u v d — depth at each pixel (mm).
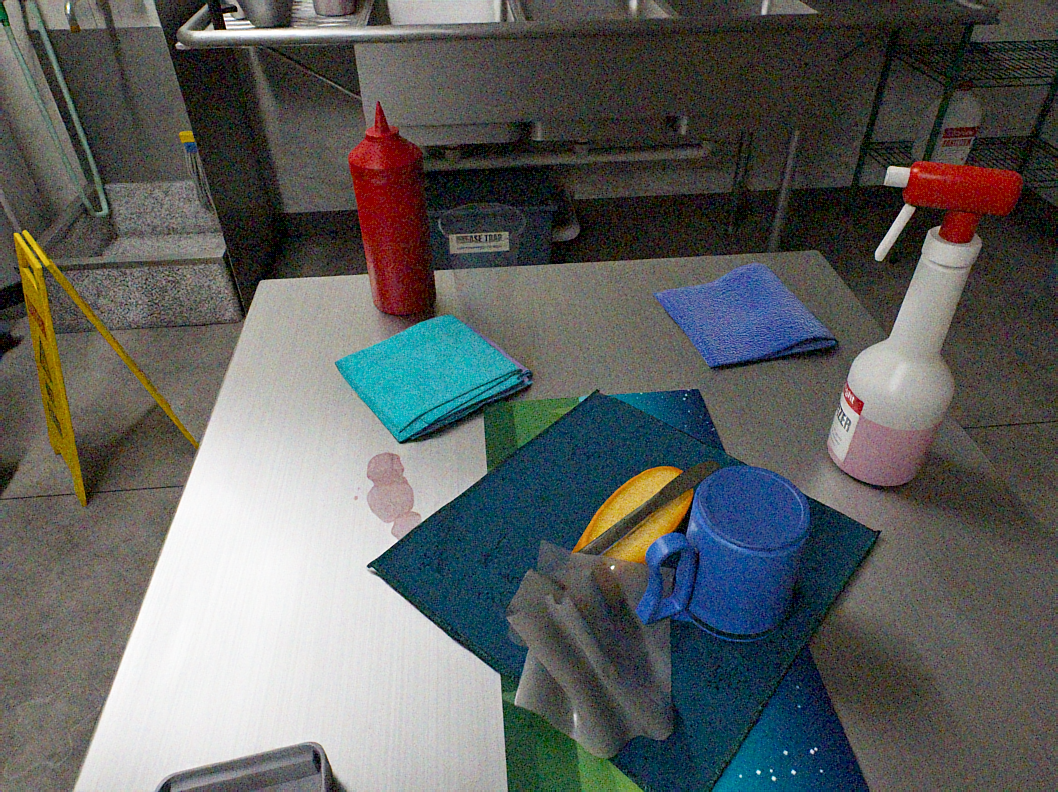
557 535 629
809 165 3029
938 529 639
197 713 514
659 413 753
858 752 492
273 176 2833
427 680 533
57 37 2468
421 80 2050
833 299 926
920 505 660
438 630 564
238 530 641
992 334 2439
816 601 576
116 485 1922
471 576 596
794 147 2327
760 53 2097
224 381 802
